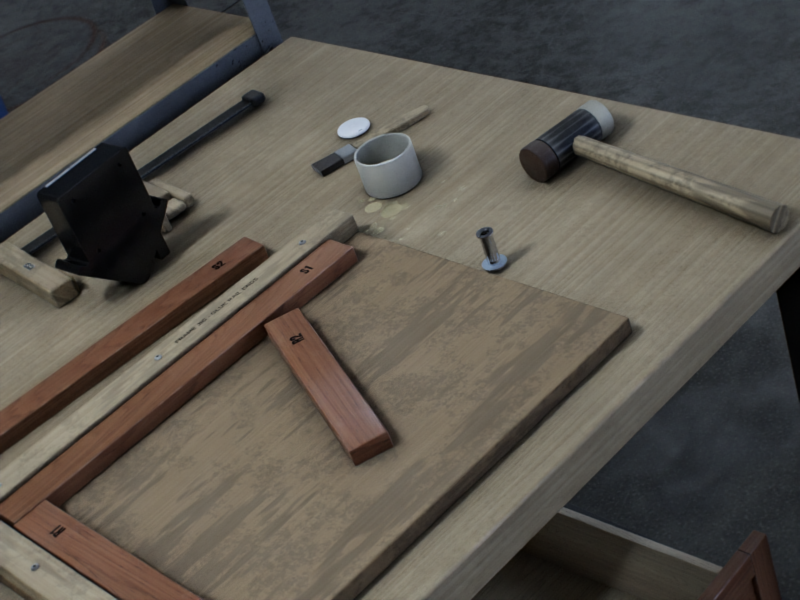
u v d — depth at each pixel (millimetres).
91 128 2075
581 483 1351
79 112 2127
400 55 4036
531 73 3753
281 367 1521
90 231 1689
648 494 2526
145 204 1736
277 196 1824
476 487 1331
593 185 1644
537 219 1625
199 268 1711
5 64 4799
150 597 1287
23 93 4578
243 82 2094
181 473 1437
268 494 1376
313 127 1933
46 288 1763
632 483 2557
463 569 1273
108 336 1657
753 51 3527
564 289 1515
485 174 1726
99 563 1340
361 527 1307
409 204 1723
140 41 2258
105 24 4810
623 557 2019
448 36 4040
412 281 1571
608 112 1687
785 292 1620
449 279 1554
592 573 2099
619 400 1364
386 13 4263
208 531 1361
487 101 1854
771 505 2427
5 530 1410
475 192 1702
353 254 1622
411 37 4100
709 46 3603
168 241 1817
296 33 4334
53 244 1895
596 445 1352
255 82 2083
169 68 2152
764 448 2529
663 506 2495
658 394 1396
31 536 1397
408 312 1531
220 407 1499
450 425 1377
